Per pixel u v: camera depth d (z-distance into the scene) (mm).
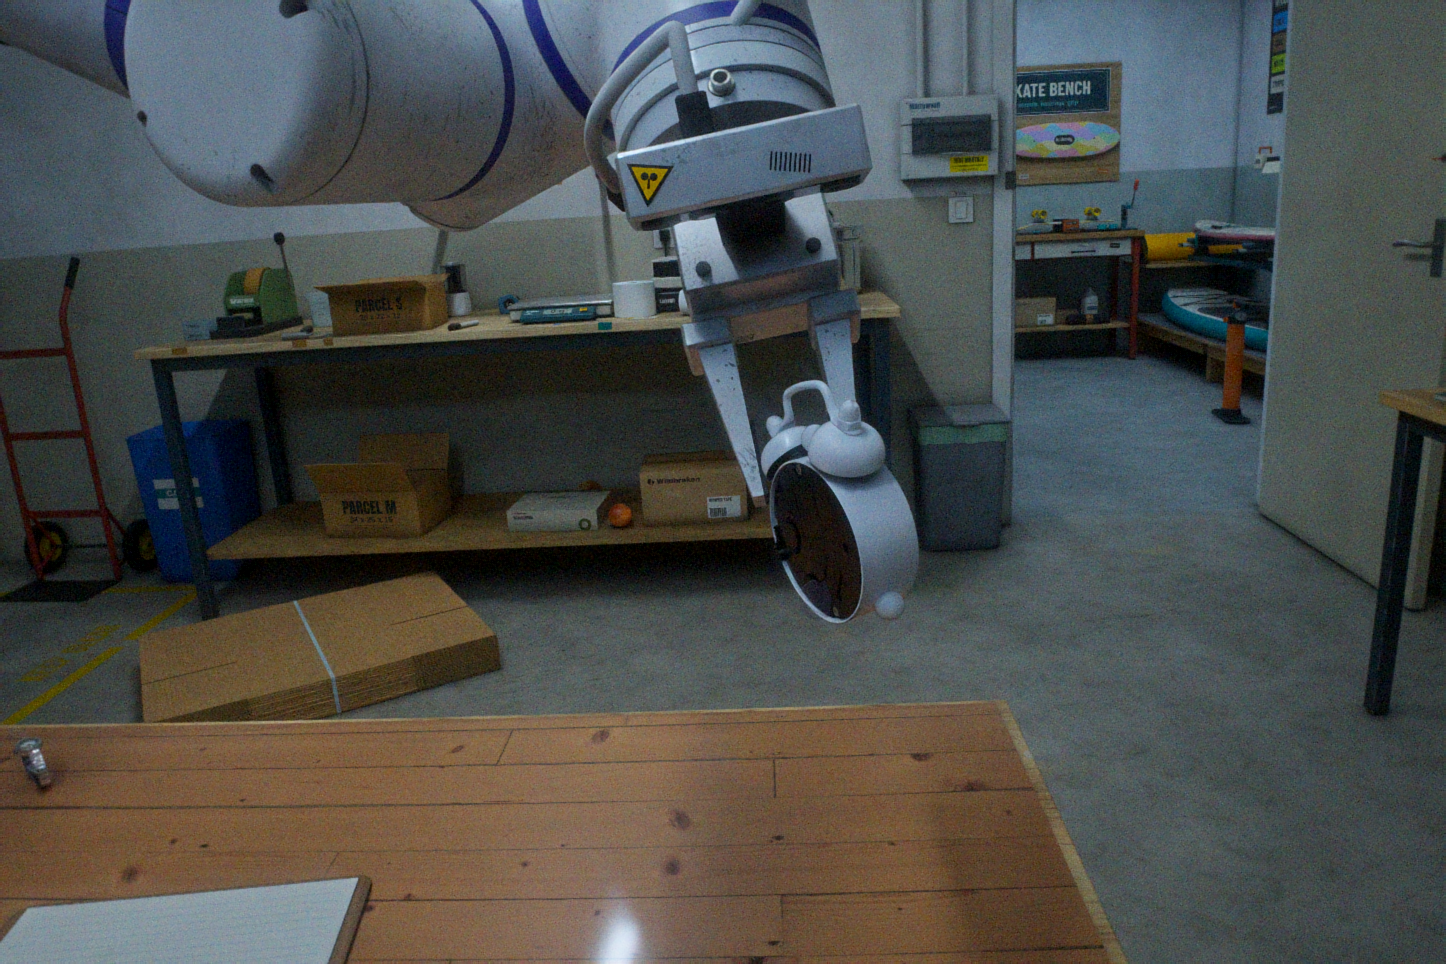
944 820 679
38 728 878
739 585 3360
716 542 3803
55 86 3536
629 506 3543
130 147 3583
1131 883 1803
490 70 438
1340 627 2764
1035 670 2639
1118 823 1978
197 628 2972
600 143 403
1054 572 3303
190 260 3681
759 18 421
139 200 3631
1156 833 1939
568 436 3794
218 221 3640
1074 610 2997
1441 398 2041
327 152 365
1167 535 3580
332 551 3259
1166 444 4821
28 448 3902
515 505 3381
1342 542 3170
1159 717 2364
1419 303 2717
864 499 354
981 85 3410
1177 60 7105
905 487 3789
